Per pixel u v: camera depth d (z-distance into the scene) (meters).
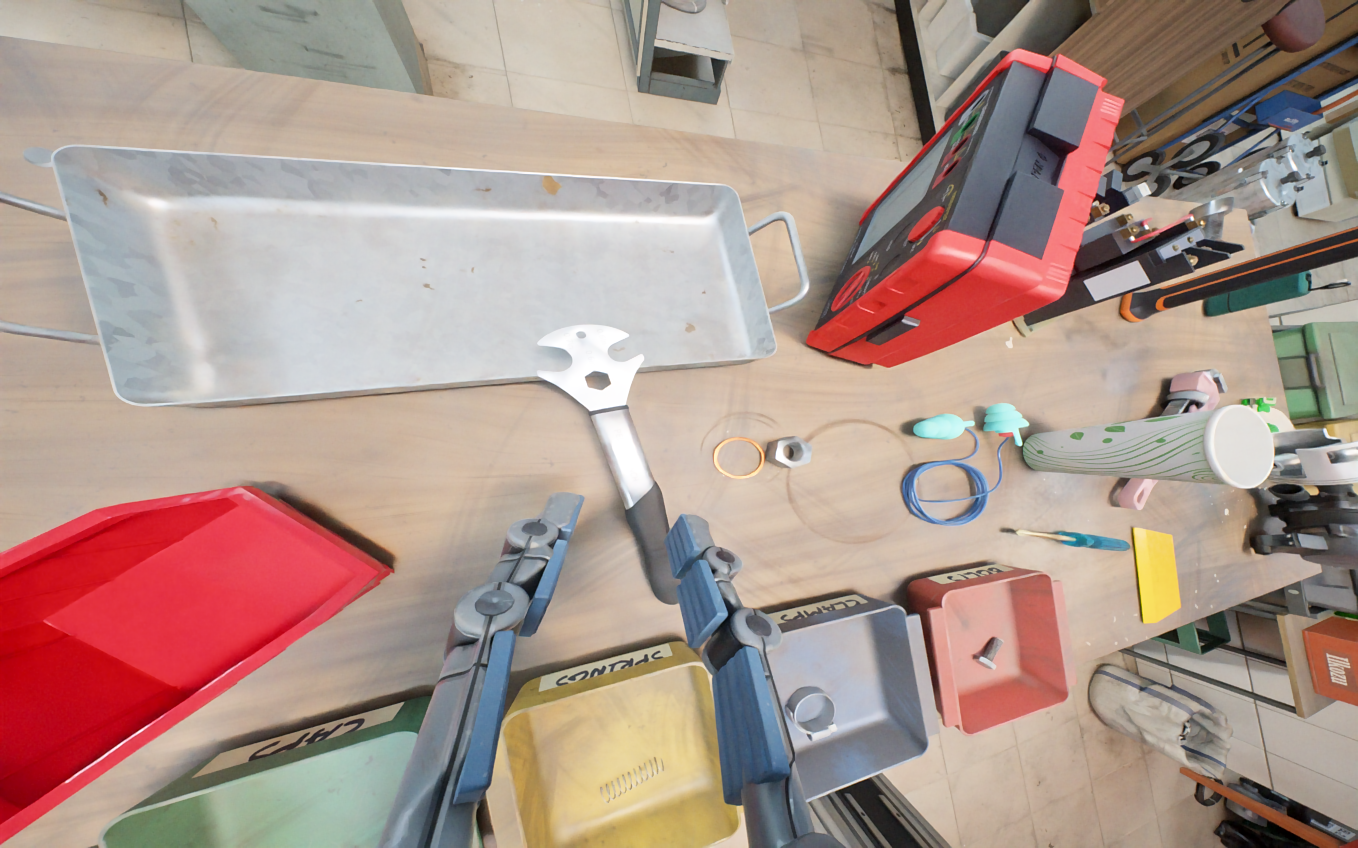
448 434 0.214
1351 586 0.946
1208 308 0.422
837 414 0.286
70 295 0.176
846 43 1.417
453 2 1.046
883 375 0.300
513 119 0.235
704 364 0.238
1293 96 1.468
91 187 0.163
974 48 1.303
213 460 0.186
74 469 0.172
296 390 0.194
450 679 0.061
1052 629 0.286
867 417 0.293
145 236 0.178
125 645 0.168
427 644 0.205
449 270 0.217
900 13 1.480
